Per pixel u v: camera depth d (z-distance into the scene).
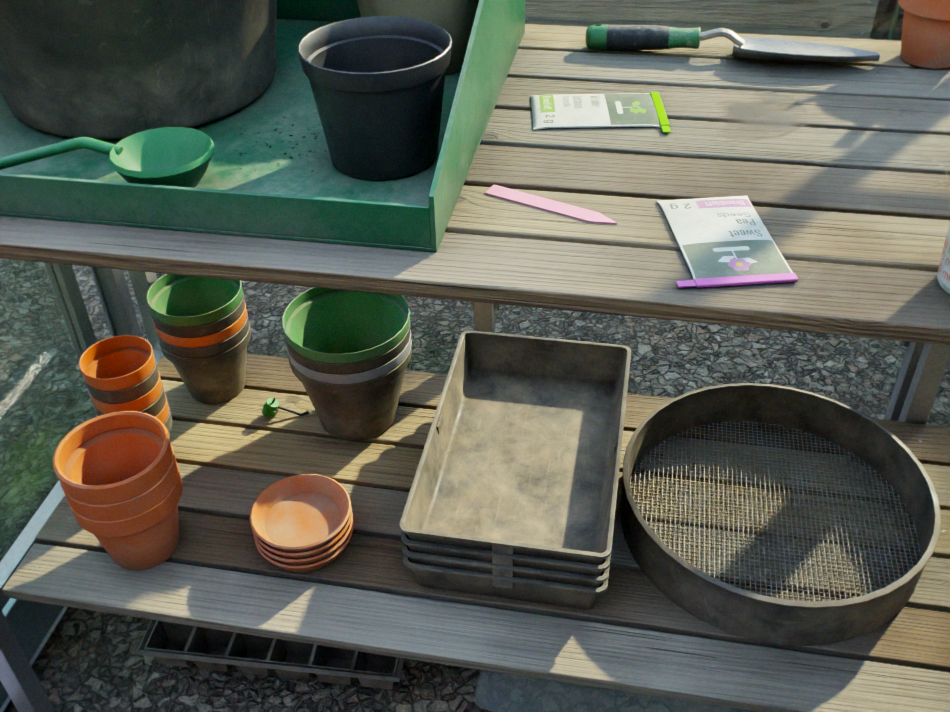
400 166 0.839
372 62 0.883
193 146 0.838
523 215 0.805
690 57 1.068
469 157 0.861
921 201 0.809
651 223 0.791
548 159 0.882
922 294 0.705
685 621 1.121
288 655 1.409
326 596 1.160
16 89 0.901
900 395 1.406
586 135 0.918
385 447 1.357
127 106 0.889
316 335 1.368
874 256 0.746
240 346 1.382
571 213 0.803
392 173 0.842
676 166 0.866
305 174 0.861
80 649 1.451
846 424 1.302
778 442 1.335
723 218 0.785
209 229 0.791
